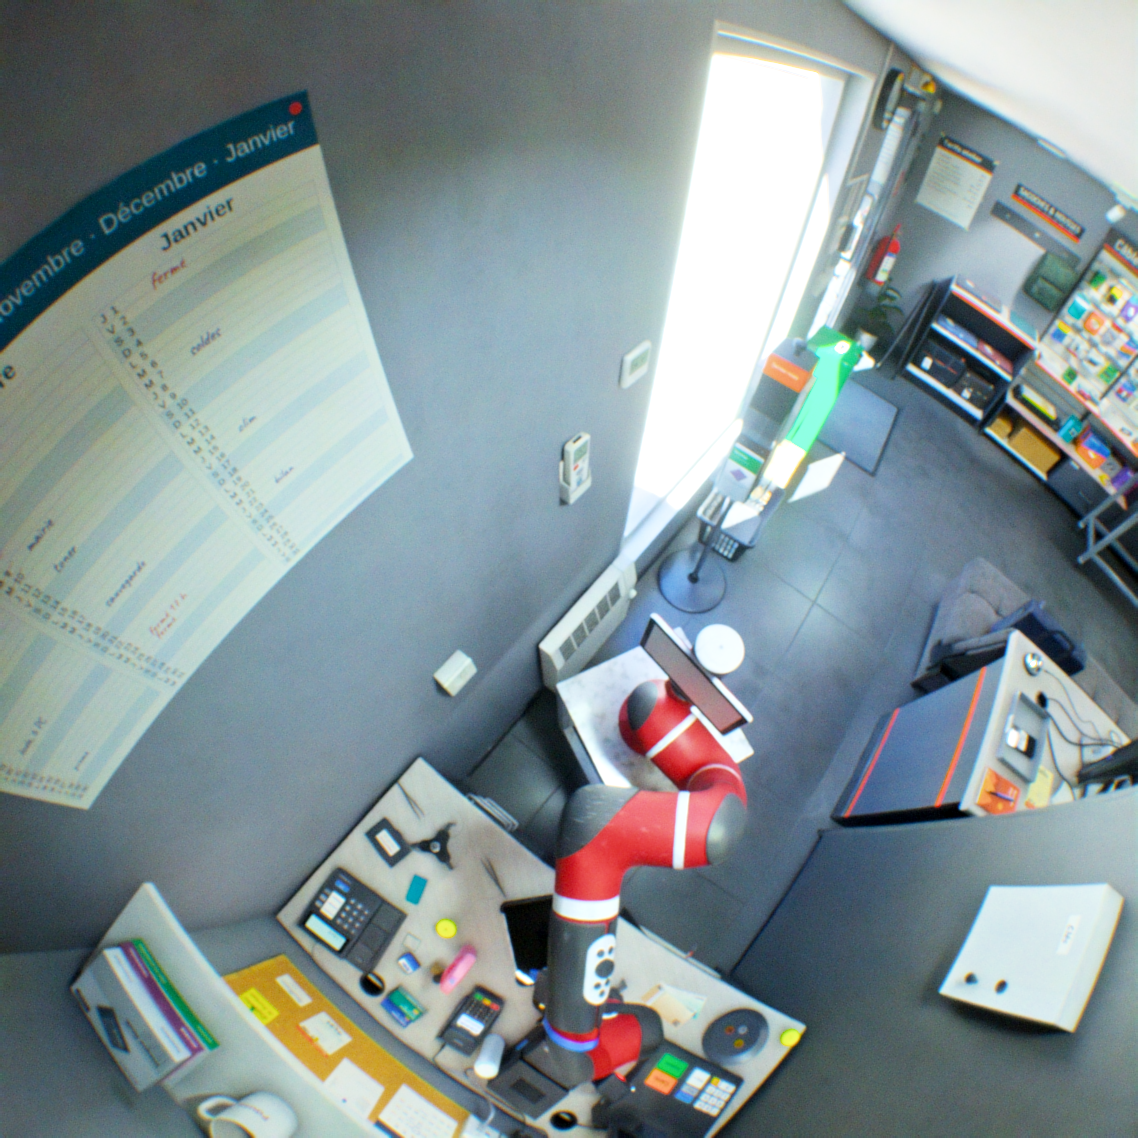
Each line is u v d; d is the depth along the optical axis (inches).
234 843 25.91
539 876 41.51
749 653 84.25
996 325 101.67
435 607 33.27
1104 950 13.50
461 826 43.28
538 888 40.96
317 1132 11.58
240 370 12.20
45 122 2.83
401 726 40.02
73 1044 8.02
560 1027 19.45
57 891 12.13
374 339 16.17
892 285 117.45
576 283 23.69
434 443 23.10
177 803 19.21
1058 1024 11.84
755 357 77.69
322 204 10.70
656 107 17.63
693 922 63.33
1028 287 83.66
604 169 18.80
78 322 6.83
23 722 9.46
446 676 39.50
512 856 42.27
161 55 3.86
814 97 39.00
